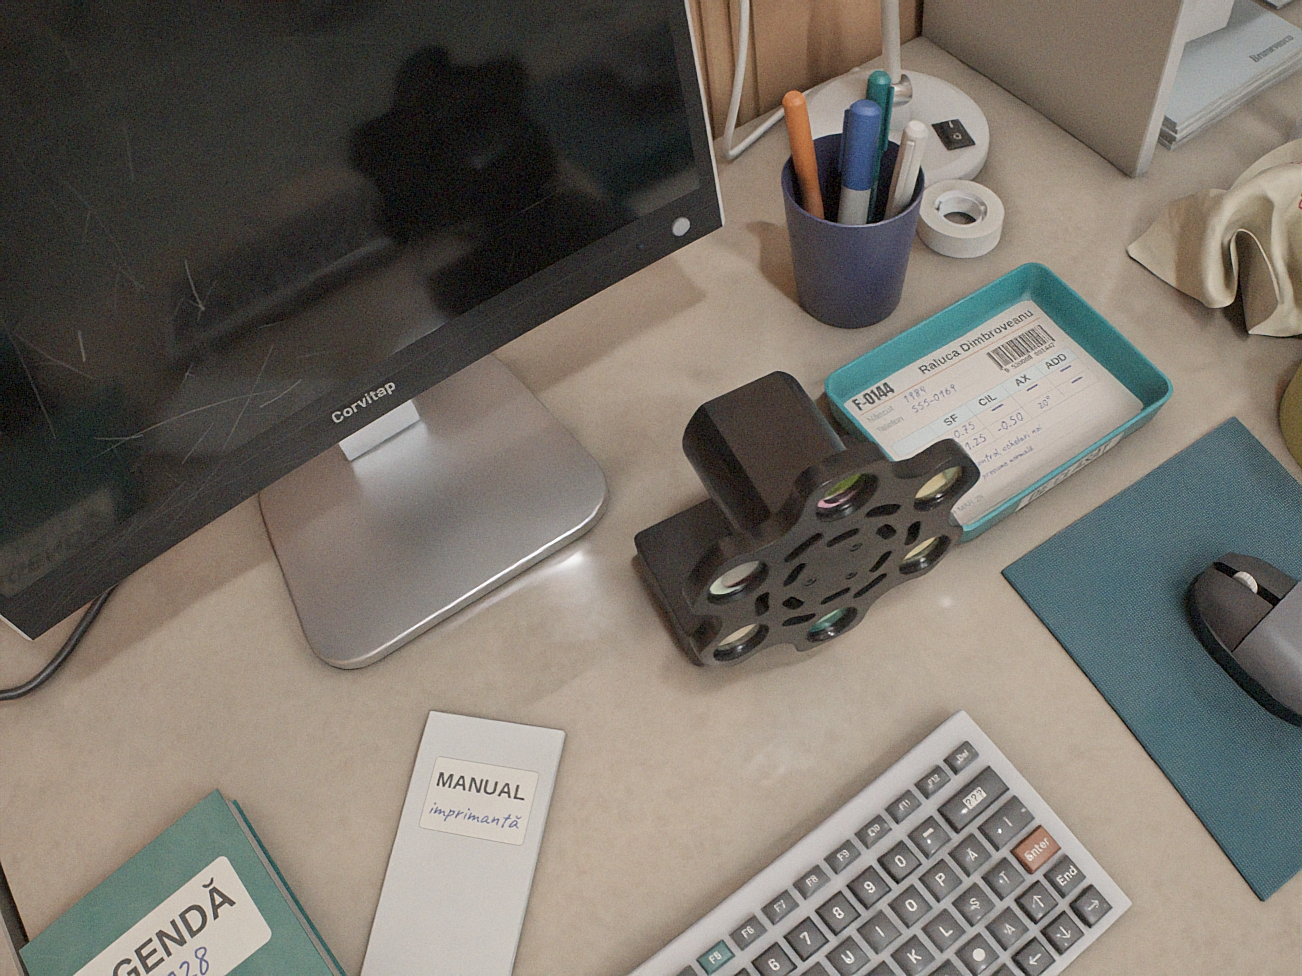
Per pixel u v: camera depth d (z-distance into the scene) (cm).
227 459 50.3
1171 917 47.0
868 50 75.1
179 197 39.0
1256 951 45.6
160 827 55.6
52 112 33.6
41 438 43.3
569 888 51.6
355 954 51.4
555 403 63.9
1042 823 48.8
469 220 47.7
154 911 51.3
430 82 41.3
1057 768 50.8
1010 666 53.4
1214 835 48.0
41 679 59.7
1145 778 50.0
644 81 46.7
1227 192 55.4
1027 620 54.3
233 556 62.4
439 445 62.2
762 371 63.0
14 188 34.8
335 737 56.5
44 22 31.1
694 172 52.4
